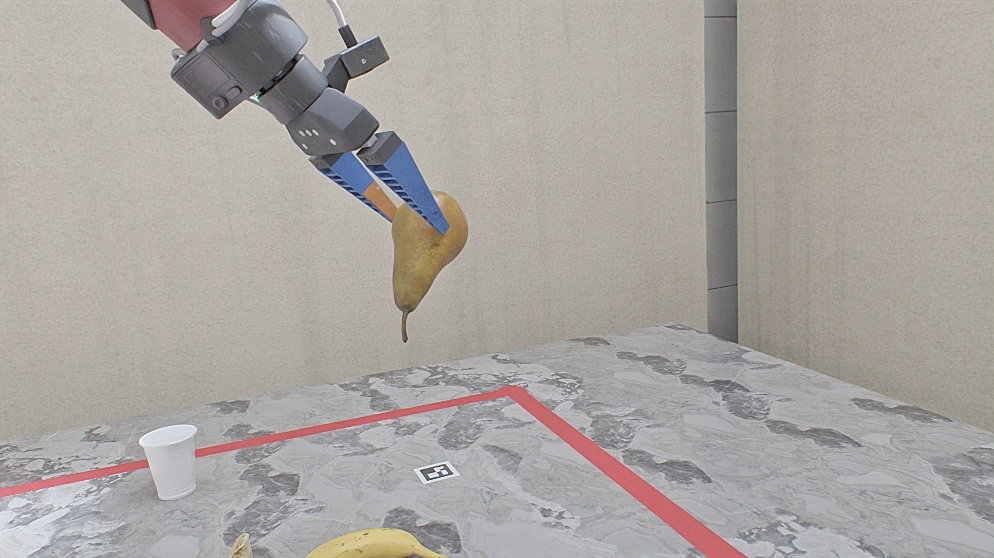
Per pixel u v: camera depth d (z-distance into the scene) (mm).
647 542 778
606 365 1386
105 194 1340
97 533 889
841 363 1627
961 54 1287
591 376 1328
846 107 1523
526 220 1662
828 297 1635
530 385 1303
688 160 1801
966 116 1292
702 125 1800
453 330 1635
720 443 1009
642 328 1632
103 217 1344
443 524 844
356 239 1523
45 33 1271
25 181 1292
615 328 1796
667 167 1781
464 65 1553
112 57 1312
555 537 800
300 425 1190
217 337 1450
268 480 995
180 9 528
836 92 1542
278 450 1095
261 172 1433
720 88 1981
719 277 2077
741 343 1935
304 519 881
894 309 1480
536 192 1660
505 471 968
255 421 1224
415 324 1600
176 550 834
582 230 1720
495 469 976
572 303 1740
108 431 1231
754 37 1743
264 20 553
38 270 1320
